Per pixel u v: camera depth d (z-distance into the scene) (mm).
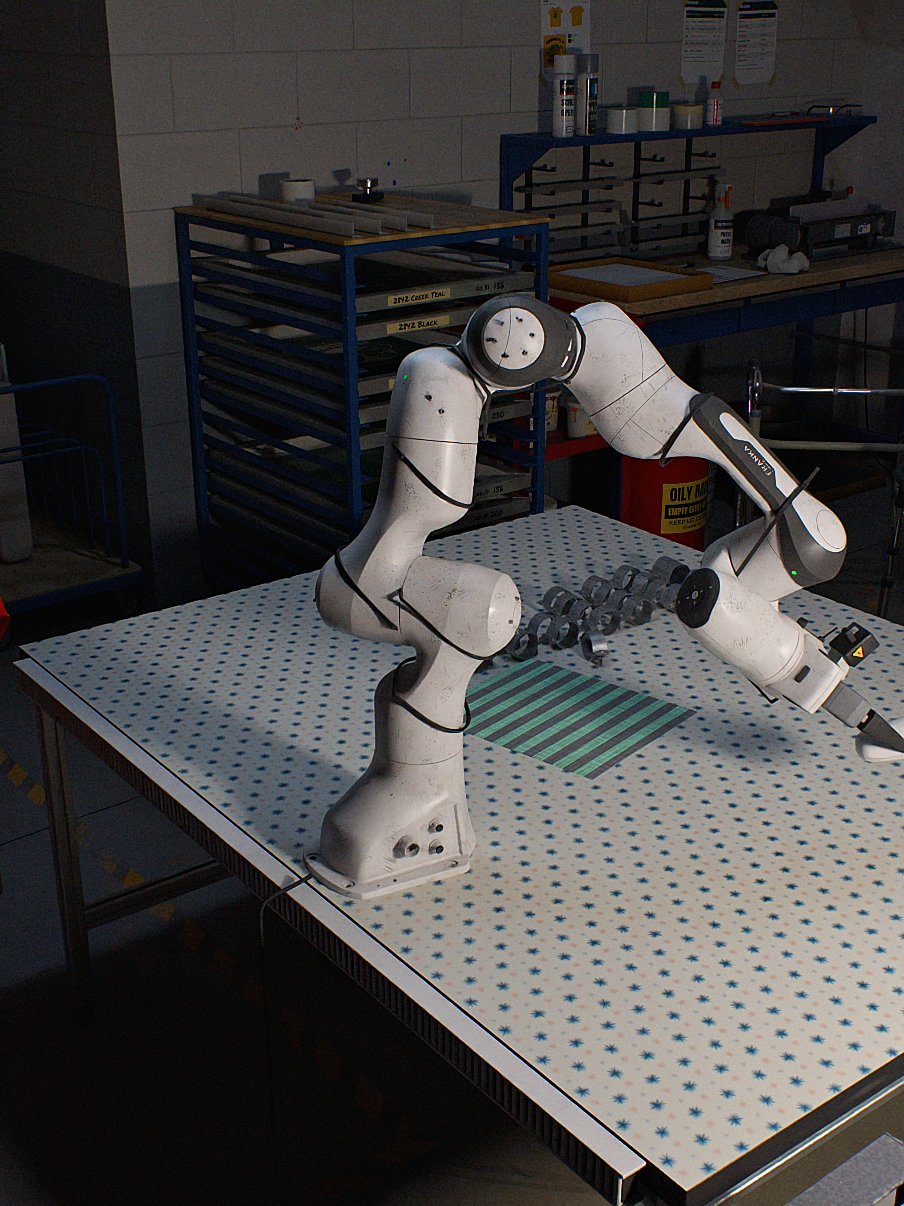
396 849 1810
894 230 5893
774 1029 1556
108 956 2935
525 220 3864
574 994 1613
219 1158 2418
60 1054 2660
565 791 2030
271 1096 1896
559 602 2575
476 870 1845
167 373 4303
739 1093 1465
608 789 2035
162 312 4237
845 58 5742
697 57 5251
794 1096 1460
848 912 1757
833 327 6177
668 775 2071
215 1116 2510
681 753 2132
